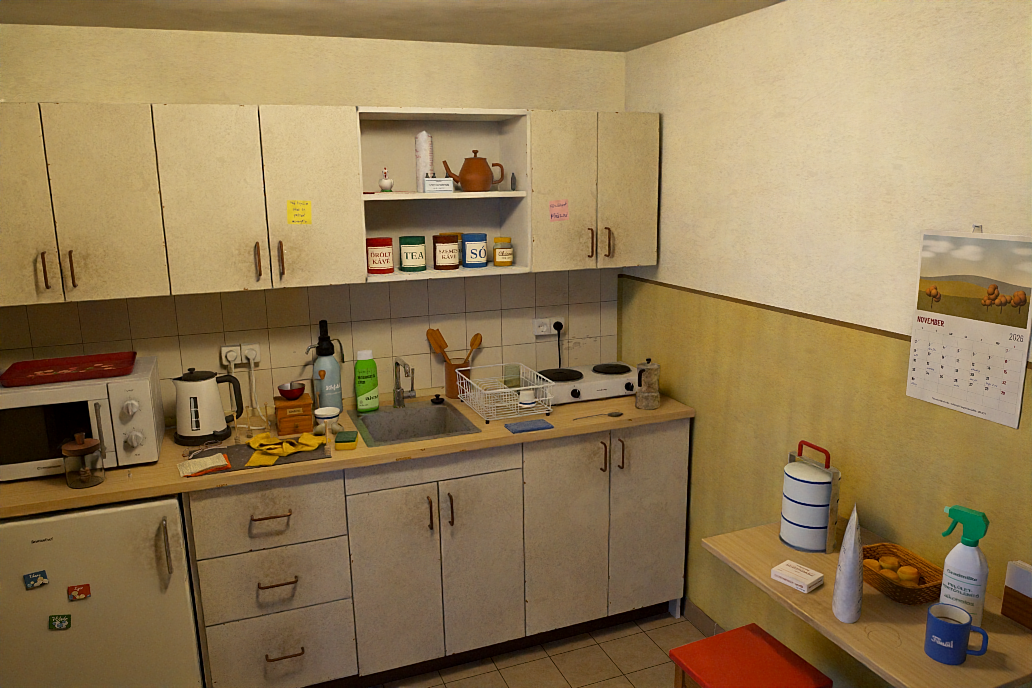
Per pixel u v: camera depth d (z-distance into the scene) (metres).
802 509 1.938
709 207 2.616
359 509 2.382
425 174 2.667
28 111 2.068
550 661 2.727
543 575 2.686
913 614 1.661
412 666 2.644
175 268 2.286
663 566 2.880
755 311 2.439
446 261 2.684
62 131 2.107
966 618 1.500
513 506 2.586
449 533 2.516
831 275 2.117
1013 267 1.613
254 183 2.323
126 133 2.168
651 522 2.818
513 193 2.673
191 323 2.621
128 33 2.390
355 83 2.678
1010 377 1.642
